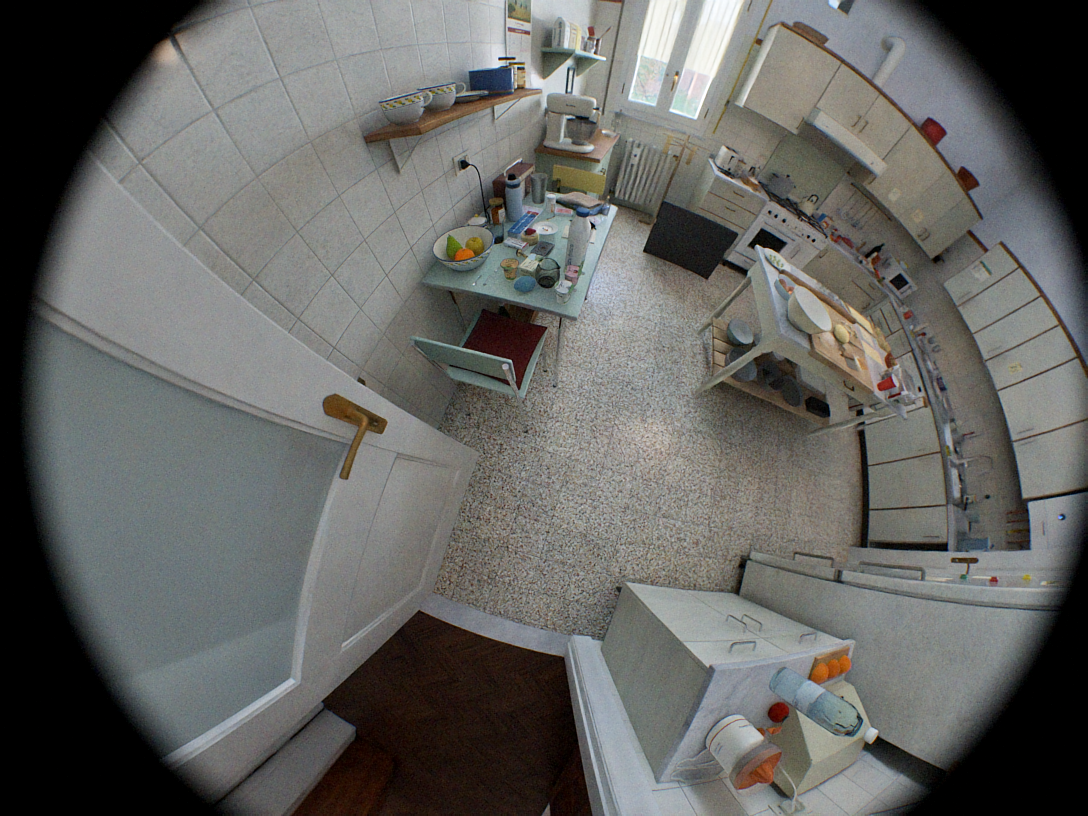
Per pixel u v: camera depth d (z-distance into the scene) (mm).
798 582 767
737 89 918
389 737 612
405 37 201
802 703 216
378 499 520
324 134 245
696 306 1912
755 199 1425
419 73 315
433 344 694
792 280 938
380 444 494
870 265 1349
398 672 840
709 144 1467
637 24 687
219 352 134
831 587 595
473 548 1181
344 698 673
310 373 275
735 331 1527
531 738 753
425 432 697
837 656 327
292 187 256
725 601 921
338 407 345
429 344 701
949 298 813
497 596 1100
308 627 271
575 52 597
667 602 866
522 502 1293
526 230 873
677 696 404
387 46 192
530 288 800
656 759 285
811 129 891
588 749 371
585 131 1027
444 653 937
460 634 994
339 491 382
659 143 1635
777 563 943
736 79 847
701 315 1881
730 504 1363
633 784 219
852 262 1360
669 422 1522
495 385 1019
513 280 845
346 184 371
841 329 797
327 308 487
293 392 251
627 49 902
